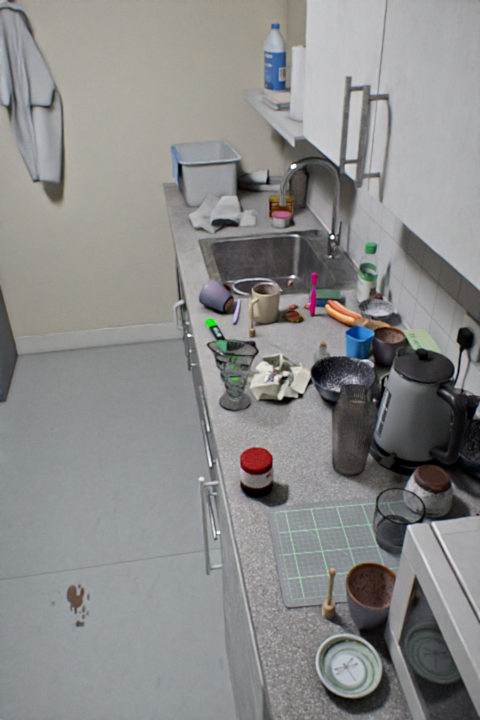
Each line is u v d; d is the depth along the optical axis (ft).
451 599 2.198
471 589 2.225
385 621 2.936
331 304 5.766
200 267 6.822
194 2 8.348
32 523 7.519
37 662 5.978
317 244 7.322
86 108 8.864
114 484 8.080
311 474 3.996
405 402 3.775
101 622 6.349
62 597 6.612
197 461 8.438
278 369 5.012
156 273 10.517
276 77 7.657
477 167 2.390
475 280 2.500
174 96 8.983
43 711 5.570
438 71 2.607
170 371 10.351
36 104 8.405
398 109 3.049
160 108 9.043
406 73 2.914
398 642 2.743
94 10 8.194
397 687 2.789
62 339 10.867
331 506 3.742
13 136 8.901
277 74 7.635
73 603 6.545
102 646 6.118
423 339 4.957
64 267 10.165
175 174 8.703
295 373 4.893
